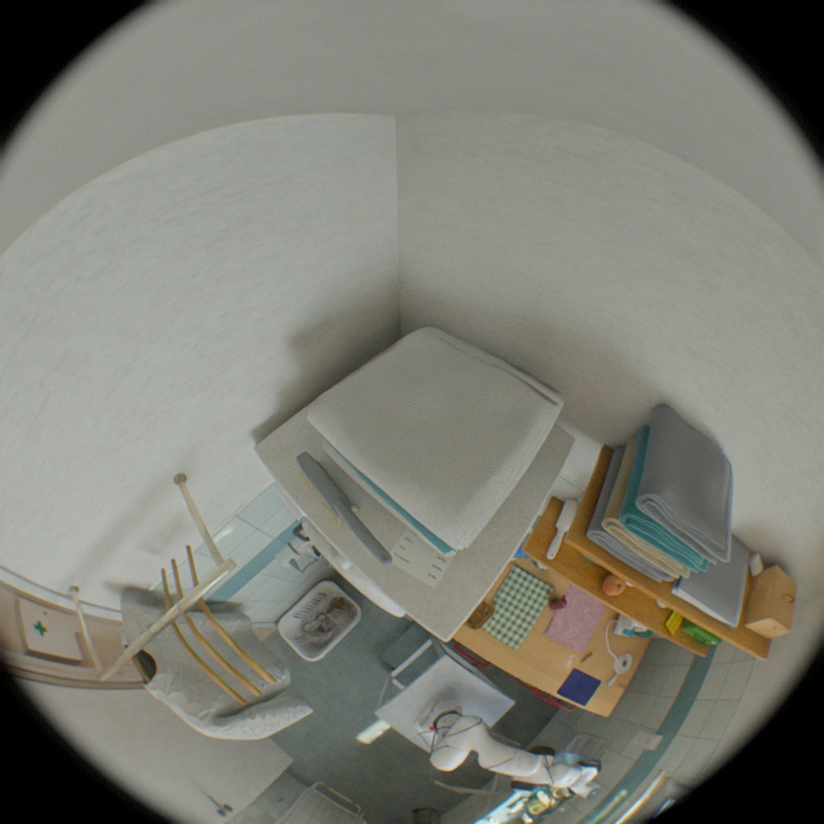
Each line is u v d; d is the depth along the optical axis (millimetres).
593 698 564
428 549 460
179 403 434
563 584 1011
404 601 397
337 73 140
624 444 558
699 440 351
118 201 165
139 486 404
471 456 408
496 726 964
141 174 168
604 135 218
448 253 608
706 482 283
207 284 375
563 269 447
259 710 387
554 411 481
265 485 765
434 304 748
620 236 325
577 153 275
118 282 236
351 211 519
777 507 201
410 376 514
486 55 97
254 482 723
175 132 145
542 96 169
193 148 206
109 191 141
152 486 435
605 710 488
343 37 69
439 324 785
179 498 513
